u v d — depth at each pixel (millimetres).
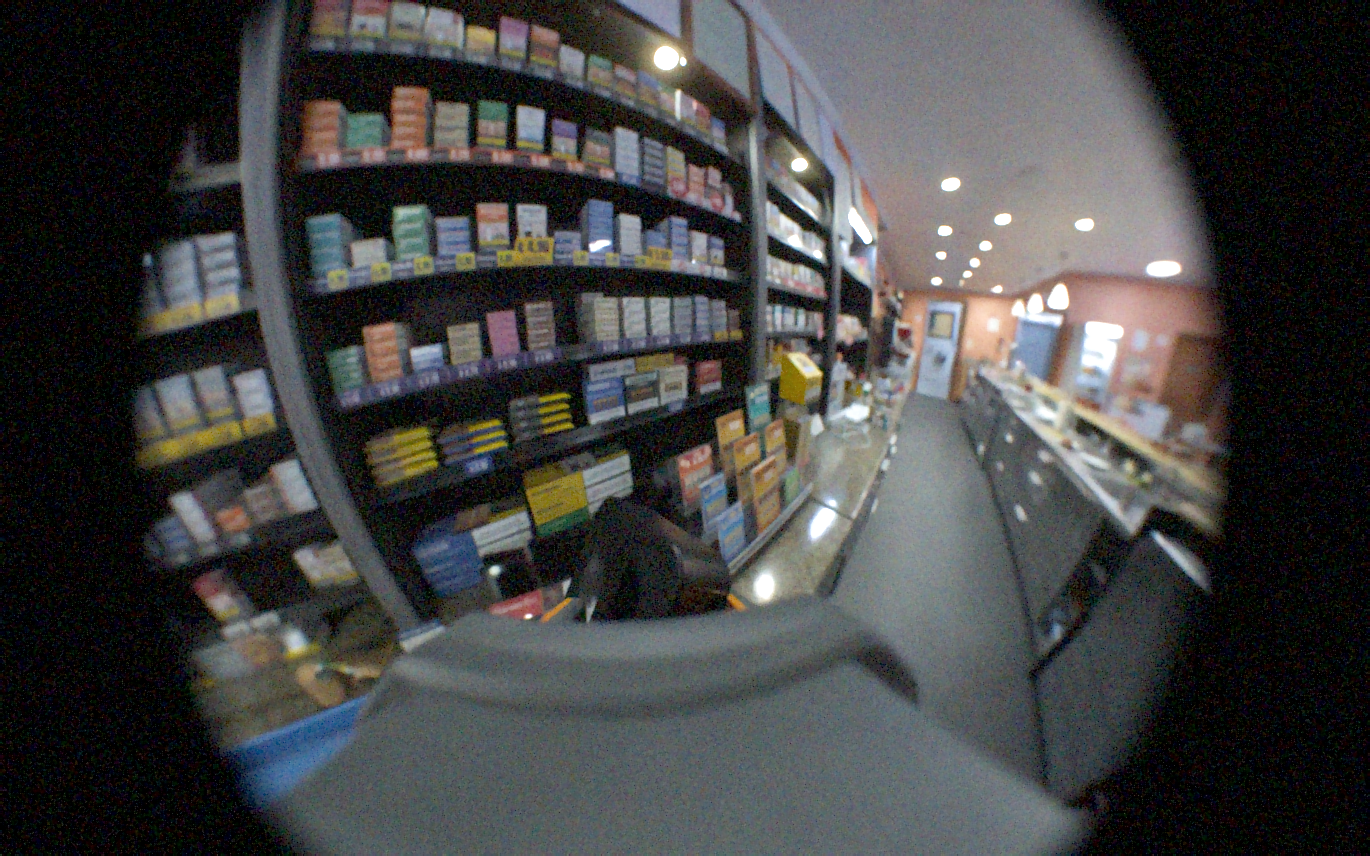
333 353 206
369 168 178
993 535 1154
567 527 572
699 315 670
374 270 223
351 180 179
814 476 829
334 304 221
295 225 127
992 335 3331
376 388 256
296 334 153
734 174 682
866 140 954
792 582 471
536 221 374
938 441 2606
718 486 554
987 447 1818
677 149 568
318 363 188
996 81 345
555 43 277
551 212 524
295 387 151
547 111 369
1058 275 2042
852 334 1559
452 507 532
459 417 517
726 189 631
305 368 169
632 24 312
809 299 1178
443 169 260
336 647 210
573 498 569
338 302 230
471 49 213
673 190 523
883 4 318
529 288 570
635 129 477
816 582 463
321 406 192
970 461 2067
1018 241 1268
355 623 264
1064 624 410
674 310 618
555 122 346
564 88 324
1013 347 2216
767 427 679
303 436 163
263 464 199
